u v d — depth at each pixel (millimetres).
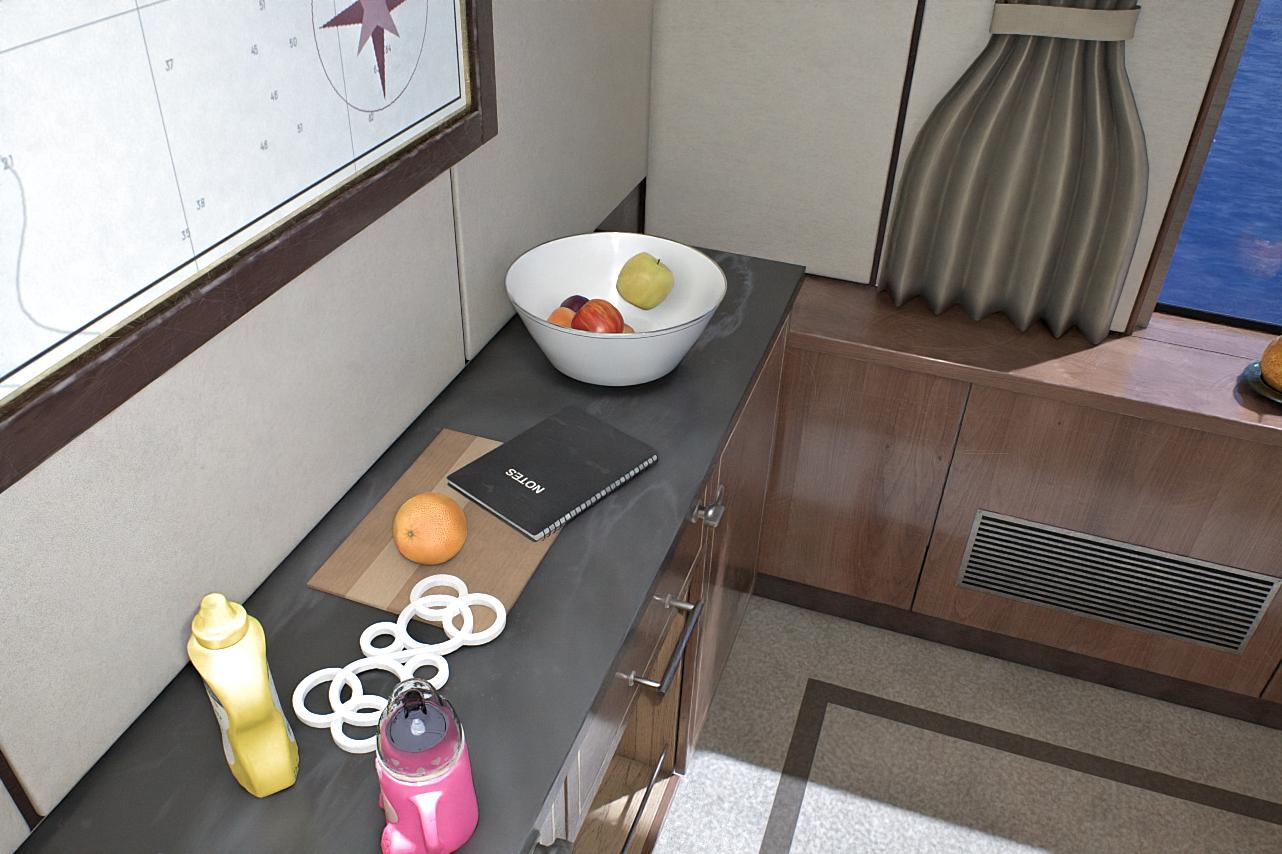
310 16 862
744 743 1903
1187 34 1511
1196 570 1781
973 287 1816
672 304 1453
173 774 837
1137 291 1756
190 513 886
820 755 1885
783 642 2117
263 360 939
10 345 645
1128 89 1543
